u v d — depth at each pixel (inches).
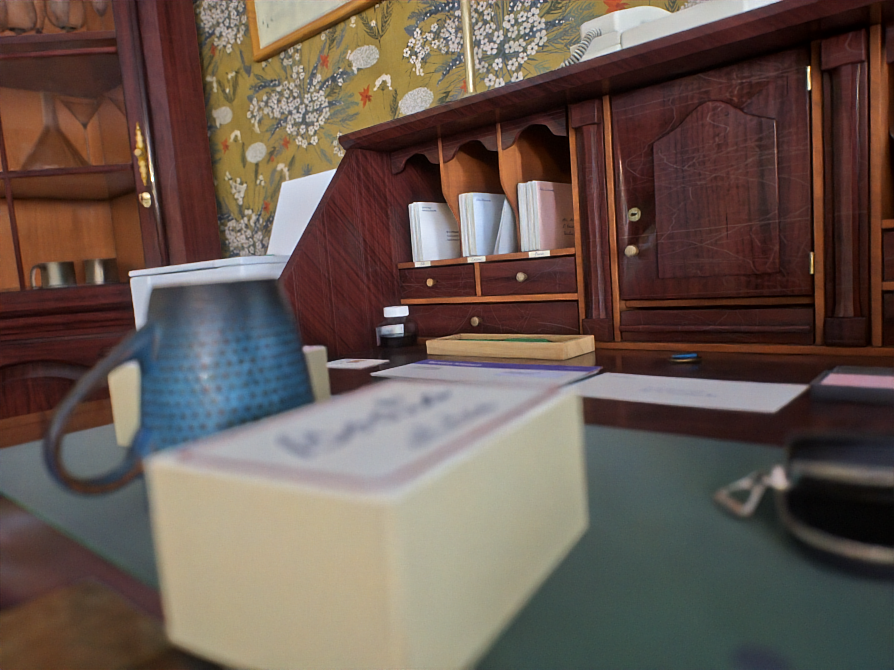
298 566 6.22
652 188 26.60
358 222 34.83
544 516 8.42
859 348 22.26
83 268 78.89
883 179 21.87
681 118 25.45
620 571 8.46
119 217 79.64
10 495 13.90
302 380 12.32
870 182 21.63
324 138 54.62
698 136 24.96
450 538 6.36
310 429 8.19
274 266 40.64
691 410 16.63
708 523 9.71
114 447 17.47
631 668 6.47
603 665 6.56
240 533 6.62
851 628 6.84
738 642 6.76
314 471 6.40
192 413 11.06
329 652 6.15
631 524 9.89
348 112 52.22
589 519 10.21
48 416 22.99
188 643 7.39
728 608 7.40
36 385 61.88
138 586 9.19
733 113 24.02
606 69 24.44
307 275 32.29
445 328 35.31
